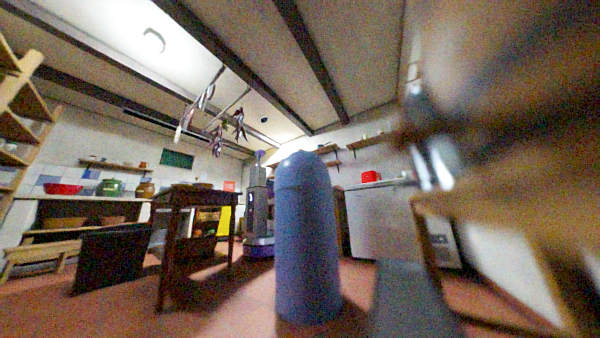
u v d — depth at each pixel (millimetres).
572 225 89
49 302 766
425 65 200
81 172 1779
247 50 1350
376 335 257
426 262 555
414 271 498
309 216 763
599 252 78
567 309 355
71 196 1456
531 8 88
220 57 1298
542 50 87
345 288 898
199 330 595
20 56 1179
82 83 1480
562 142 90
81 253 877
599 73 72
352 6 1063
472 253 888
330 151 2568
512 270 589
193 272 875
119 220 1809
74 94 1646
